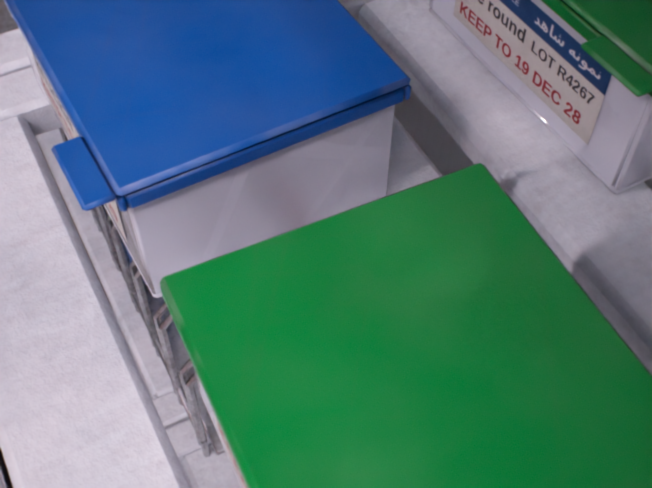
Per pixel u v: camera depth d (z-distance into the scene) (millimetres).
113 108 321
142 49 340
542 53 394
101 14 353
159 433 323
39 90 432
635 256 370
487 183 298
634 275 364
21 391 332
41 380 335
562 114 399
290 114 319
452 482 234
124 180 299
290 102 322
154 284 349
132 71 333
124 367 338
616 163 380
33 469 313
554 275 275
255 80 330
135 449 317
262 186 338
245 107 321
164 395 802
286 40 344
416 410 247
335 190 364
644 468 236
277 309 267
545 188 393
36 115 431
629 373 254
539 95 409
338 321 265
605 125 376
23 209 386
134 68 334
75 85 328
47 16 353
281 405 248
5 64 444
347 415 246
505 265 277
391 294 271
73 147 310
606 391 250
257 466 237
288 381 252
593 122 382
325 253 280
